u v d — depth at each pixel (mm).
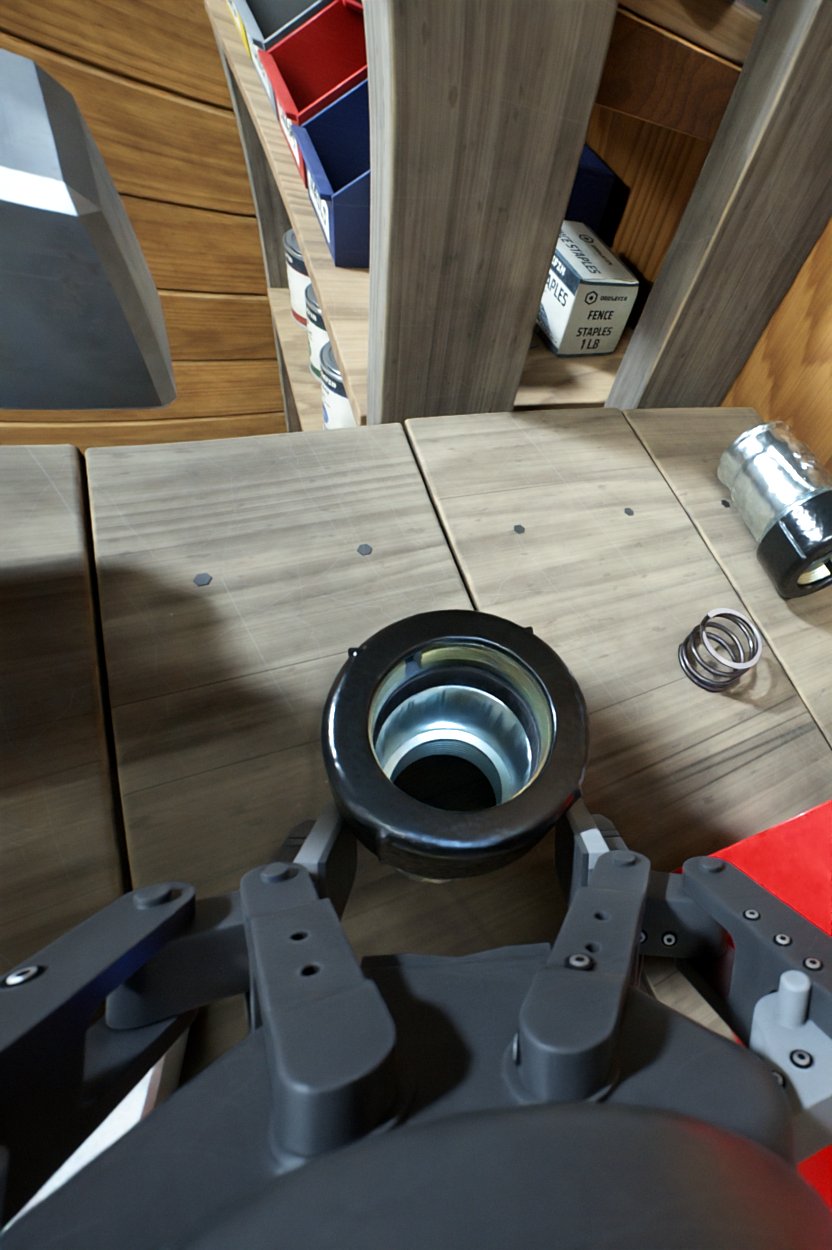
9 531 191
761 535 315
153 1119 56
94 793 162
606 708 250
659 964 201
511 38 202
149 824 164
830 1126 73
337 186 475
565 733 144
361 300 424
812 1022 86
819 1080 75
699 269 343
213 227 826
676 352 400
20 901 145
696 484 356
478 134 223
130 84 685
